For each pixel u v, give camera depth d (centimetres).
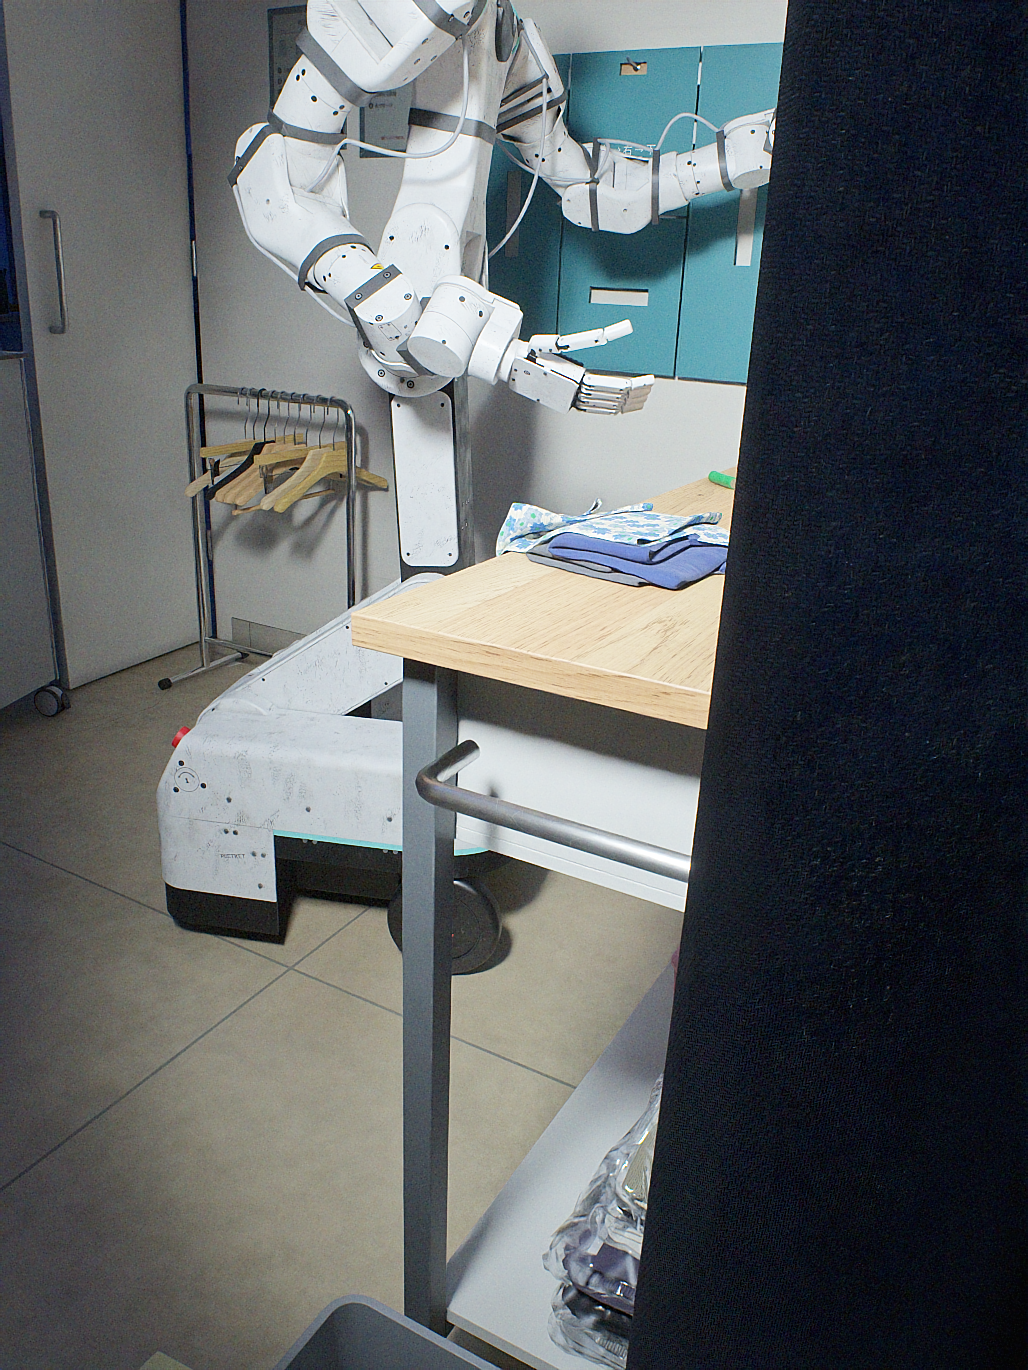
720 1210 16.3
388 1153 135.4
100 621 281.0
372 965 172.9
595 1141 121.9
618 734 72.2
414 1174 91.7
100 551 276.2
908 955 15.5
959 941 15.9
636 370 229.5
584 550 86.2
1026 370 12.5
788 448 12.0
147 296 272.9
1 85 226.7
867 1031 15.8
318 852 164.8
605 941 182.2
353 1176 131.5
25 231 237.0
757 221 208.3
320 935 180.1
